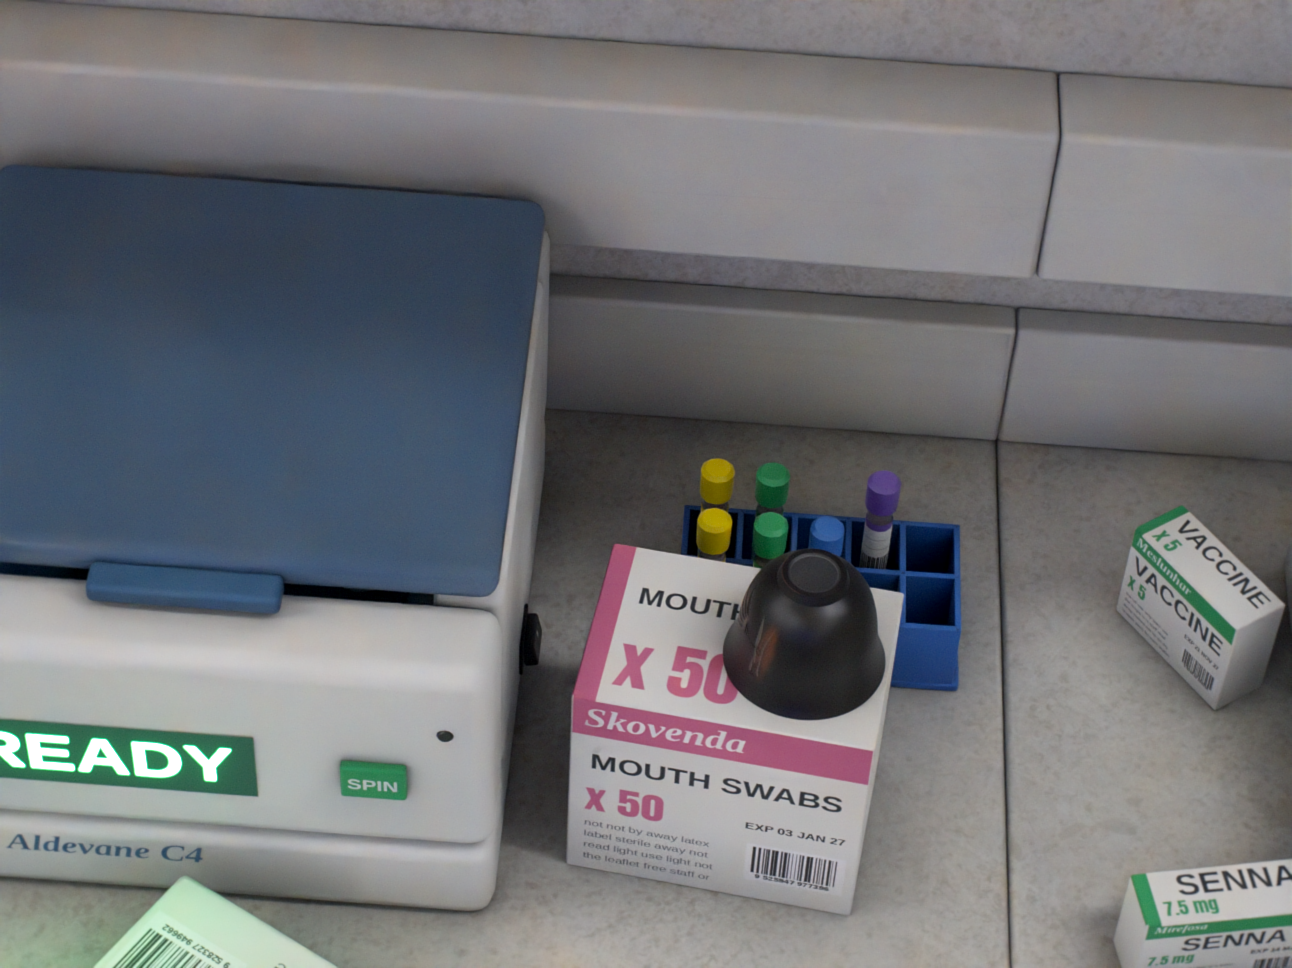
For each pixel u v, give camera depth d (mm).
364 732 1239
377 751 1248
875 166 1379
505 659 1284
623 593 1307
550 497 1509
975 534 1502
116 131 1394
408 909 1334
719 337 1505
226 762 1259
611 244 1424
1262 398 1511
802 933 1333
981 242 1408
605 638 1289
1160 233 1397
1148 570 1431
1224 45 1378
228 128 1388
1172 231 1396
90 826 1303
